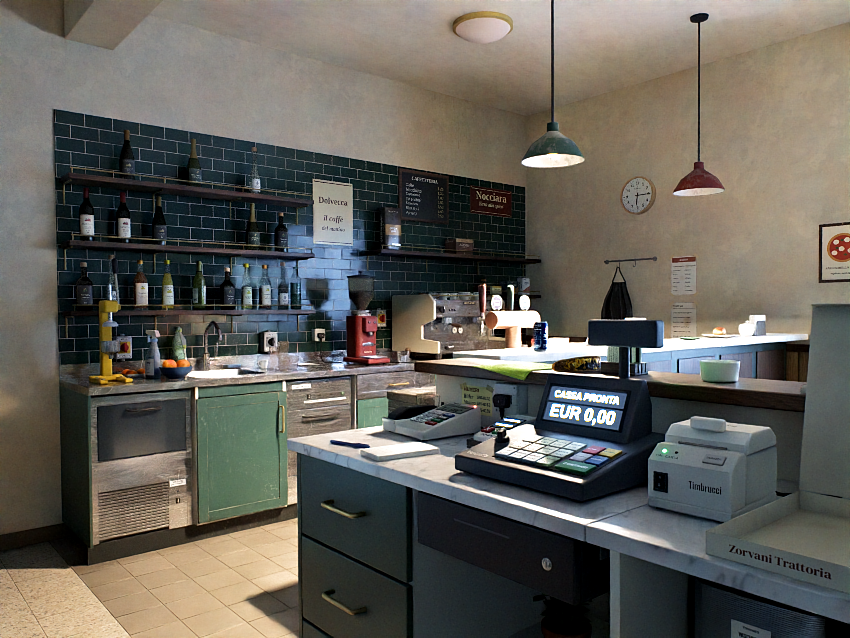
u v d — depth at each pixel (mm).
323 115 4891
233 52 4445
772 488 1215
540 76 5225
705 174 4102
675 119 5162
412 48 4649
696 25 4300
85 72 3875
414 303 5024
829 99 4351
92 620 2808
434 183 5540
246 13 4085
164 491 3661
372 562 1621
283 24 4245
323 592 1735
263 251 4369
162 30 4149
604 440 1422
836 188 4331
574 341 5901
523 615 1774
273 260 4641
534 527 1212
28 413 3715
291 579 3223
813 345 1209
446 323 5022
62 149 3796
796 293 4527
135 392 3607
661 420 1601
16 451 3681
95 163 3907
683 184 4134
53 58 3769
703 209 5007
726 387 1403
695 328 5072
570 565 1149
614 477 1280
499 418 2002
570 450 1382
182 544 3716
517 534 1240
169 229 4184
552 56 3276
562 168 5987
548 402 1567
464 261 5796
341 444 1790
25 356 3702
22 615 2859
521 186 6261
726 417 1482
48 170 3761
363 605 1654
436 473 1471
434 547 1419
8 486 3659
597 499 1263
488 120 5972
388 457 1605
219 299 4397
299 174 4761
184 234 4244
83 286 3739
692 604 1246
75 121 3836
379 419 4489
